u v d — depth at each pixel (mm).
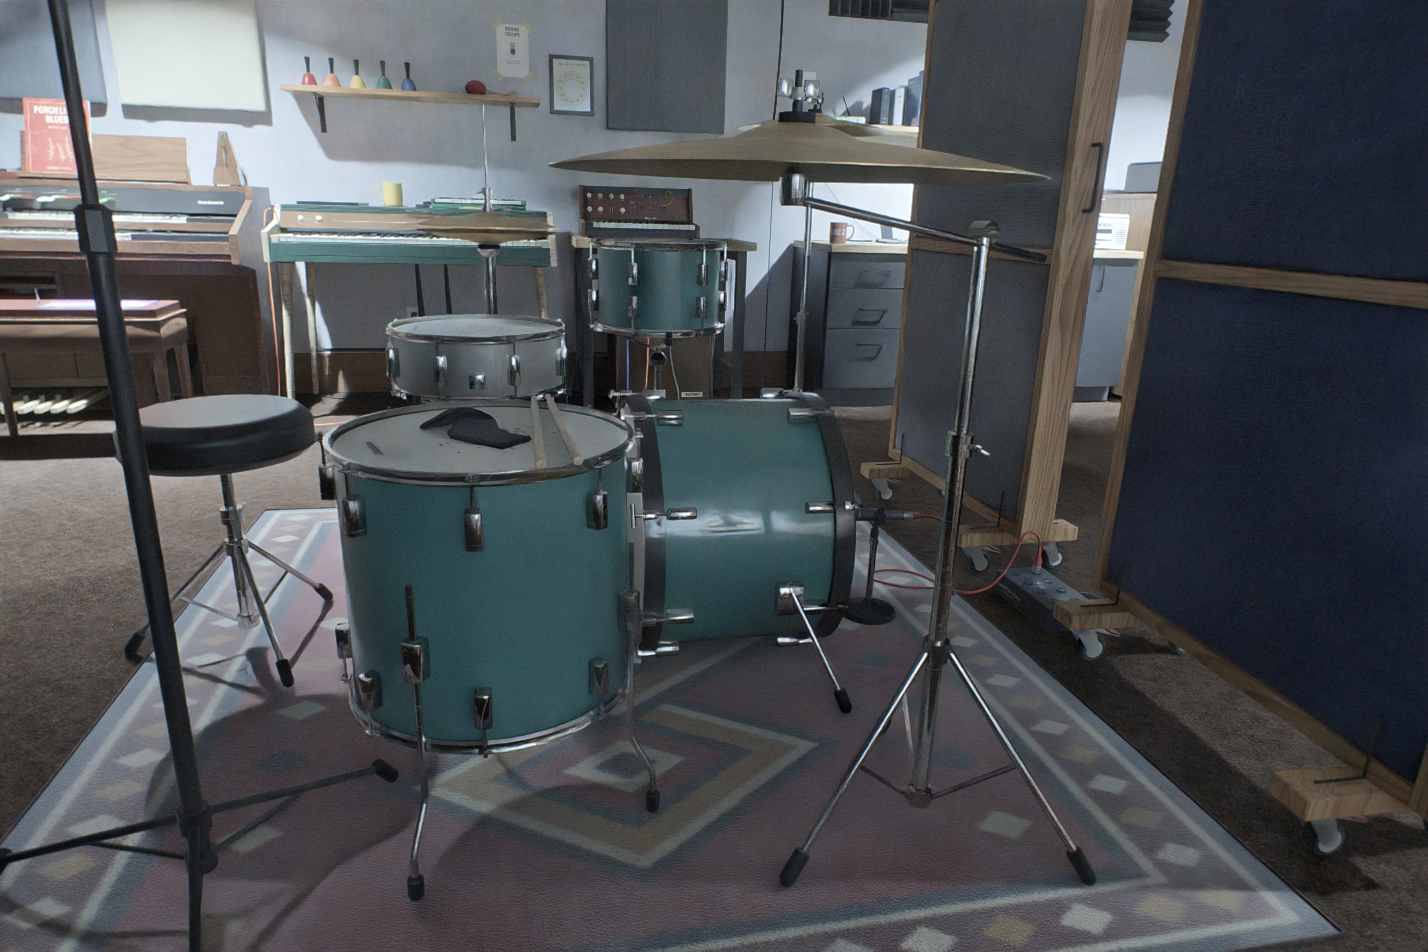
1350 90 1305
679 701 1676
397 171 4029
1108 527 1893
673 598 1639
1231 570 1557
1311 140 1373
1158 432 1735
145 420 1604
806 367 4365
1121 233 4342
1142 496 1787
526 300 4316
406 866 1241
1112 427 4028
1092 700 1735
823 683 1755
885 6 4234
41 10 3539
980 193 2343
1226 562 1568
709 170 1110
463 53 3947
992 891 1228
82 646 1820
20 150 3515
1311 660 1397
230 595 2058
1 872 1183
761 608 1701
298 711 1604
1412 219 1217
